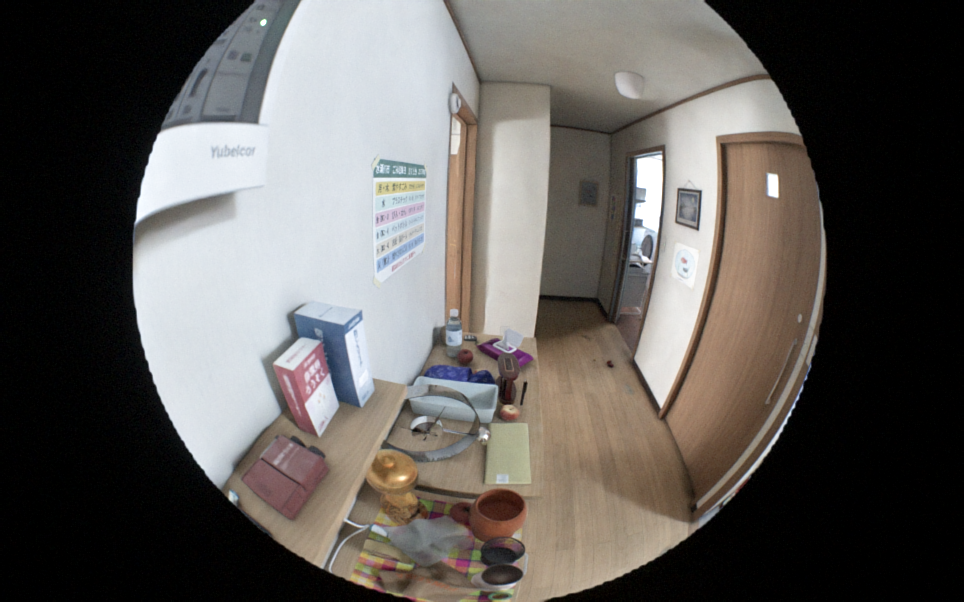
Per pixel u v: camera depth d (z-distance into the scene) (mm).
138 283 78
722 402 1135
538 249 2555
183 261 177
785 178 676
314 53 328
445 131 1307
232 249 267
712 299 1540
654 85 1595
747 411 827
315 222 461
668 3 501
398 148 796
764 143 804
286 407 357
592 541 851
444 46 1059
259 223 318
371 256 706
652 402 2062
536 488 620
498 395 1026
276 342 360
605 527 942
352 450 311
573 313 4024
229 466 166
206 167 133
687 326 1783
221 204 237
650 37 921
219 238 241
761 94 603
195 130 104
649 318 2507
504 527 382
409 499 471
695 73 1094
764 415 601
